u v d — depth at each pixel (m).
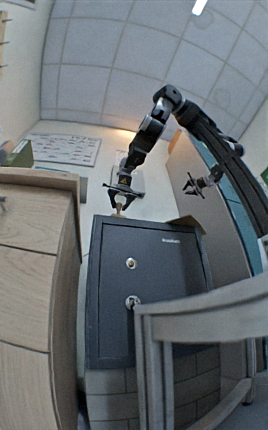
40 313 0.173
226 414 0.096
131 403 0.193
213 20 0.533
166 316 0.163
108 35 0.803
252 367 0.219
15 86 0.766
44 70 1.008
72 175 0.308
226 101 1.405
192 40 0.821
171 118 1.694
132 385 0.232
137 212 1.083
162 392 0.121
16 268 0.197
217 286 0.669
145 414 0.095
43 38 0.652
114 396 0.201
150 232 0.514
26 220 0.250
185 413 0.172
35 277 0.202
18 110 0.993
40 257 0.223
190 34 0.759
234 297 0.104
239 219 0.654
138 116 1.673
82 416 0.184
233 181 0.329
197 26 0.653
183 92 1.389
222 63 0.989
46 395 0.090
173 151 1.391
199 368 0.285
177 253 0.495
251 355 0.248
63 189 0.321
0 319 0.140
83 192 0.909
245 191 0.294
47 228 0.257
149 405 0.102
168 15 0.585
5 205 0.237
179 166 1.252
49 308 0.183
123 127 1.797
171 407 0.100
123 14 0.590
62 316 0.267
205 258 0.513
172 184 1.354
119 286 0.384
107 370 0.249
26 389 0.084
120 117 1.672
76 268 0.558
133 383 0.237
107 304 0.348
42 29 0.530
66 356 0.254
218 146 0.394
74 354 0.403
